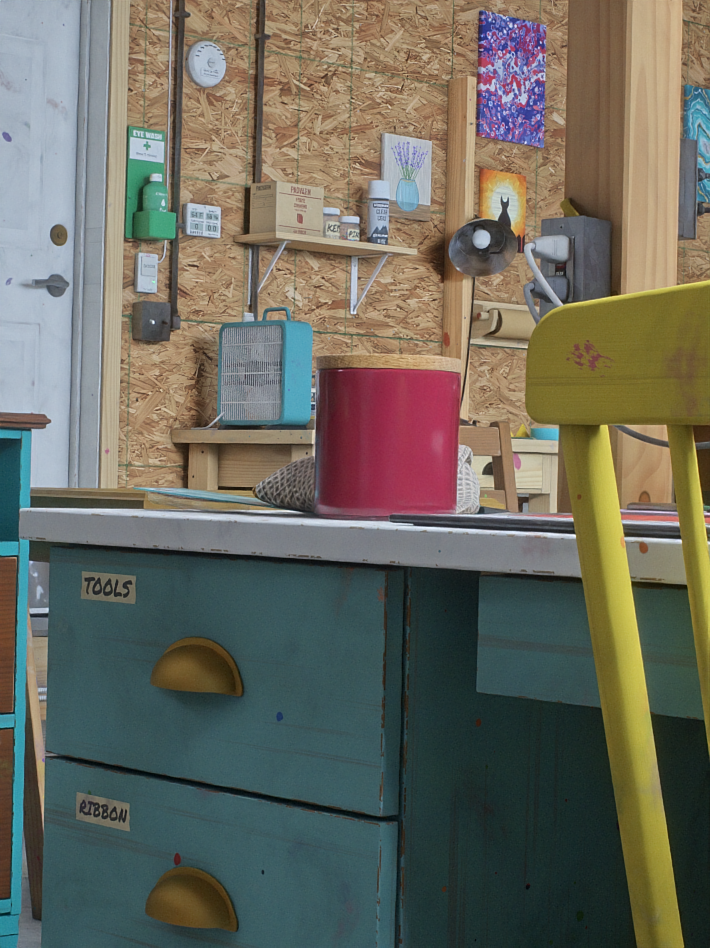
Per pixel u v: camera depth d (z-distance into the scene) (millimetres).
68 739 1742
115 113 5932
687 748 1695
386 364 1572
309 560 1940
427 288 6788
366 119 6598
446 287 6824
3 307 5851
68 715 1743
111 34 5925
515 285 7063
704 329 1140
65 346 5993
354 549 1467
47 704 1765
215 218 6168
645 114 2230
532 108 7077
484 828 1539
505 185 6995
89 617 1724
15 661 3128
